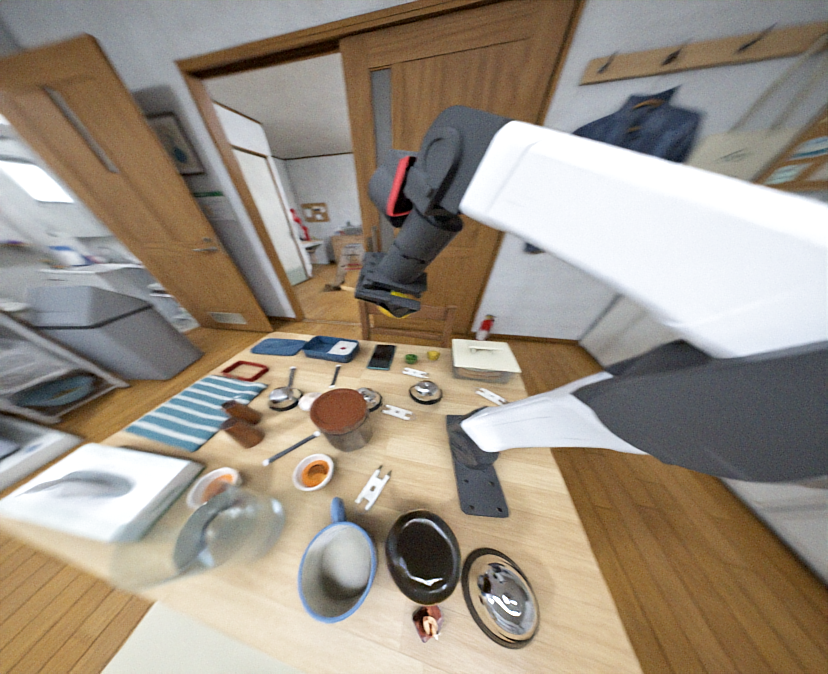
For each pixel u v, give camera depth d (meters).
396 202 0.212
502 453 0.394
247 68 1.054
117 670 0.324
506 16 0.777
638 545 0.694
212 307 1.963
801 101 0.737
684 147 0.872
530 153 0.110
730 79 0.766
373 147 1.123
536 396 0.212
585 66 0.809
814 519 0.615
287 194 4.229
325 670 0.210
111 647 0.555
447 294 1.678
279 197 2.932
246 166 2.413
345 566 0.269
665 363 0.117
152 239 1.520
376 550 0.261
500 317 1.708
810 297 0.069
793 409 0.073
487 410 0.289
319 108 2.199
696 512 0.764
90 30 1.020
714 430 0.091
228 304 1.890
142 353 1.336
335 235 4.494
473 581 0.245
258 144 2.496
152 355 1.390
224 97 1.949
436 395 0.497
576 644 0.219
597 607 0.238
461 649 0.218
